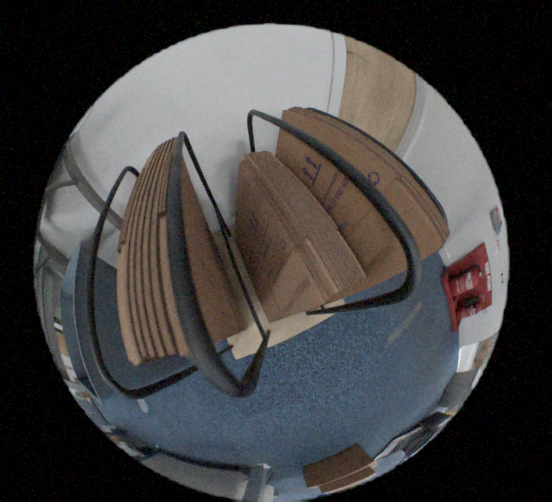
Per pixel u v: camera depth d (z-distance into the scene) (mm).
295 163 341
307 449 331
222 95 214
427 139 345
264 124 363
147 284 81
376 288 684
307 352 591
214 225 735
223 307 252
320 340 608
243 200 421
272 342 548
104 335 161
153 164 154
